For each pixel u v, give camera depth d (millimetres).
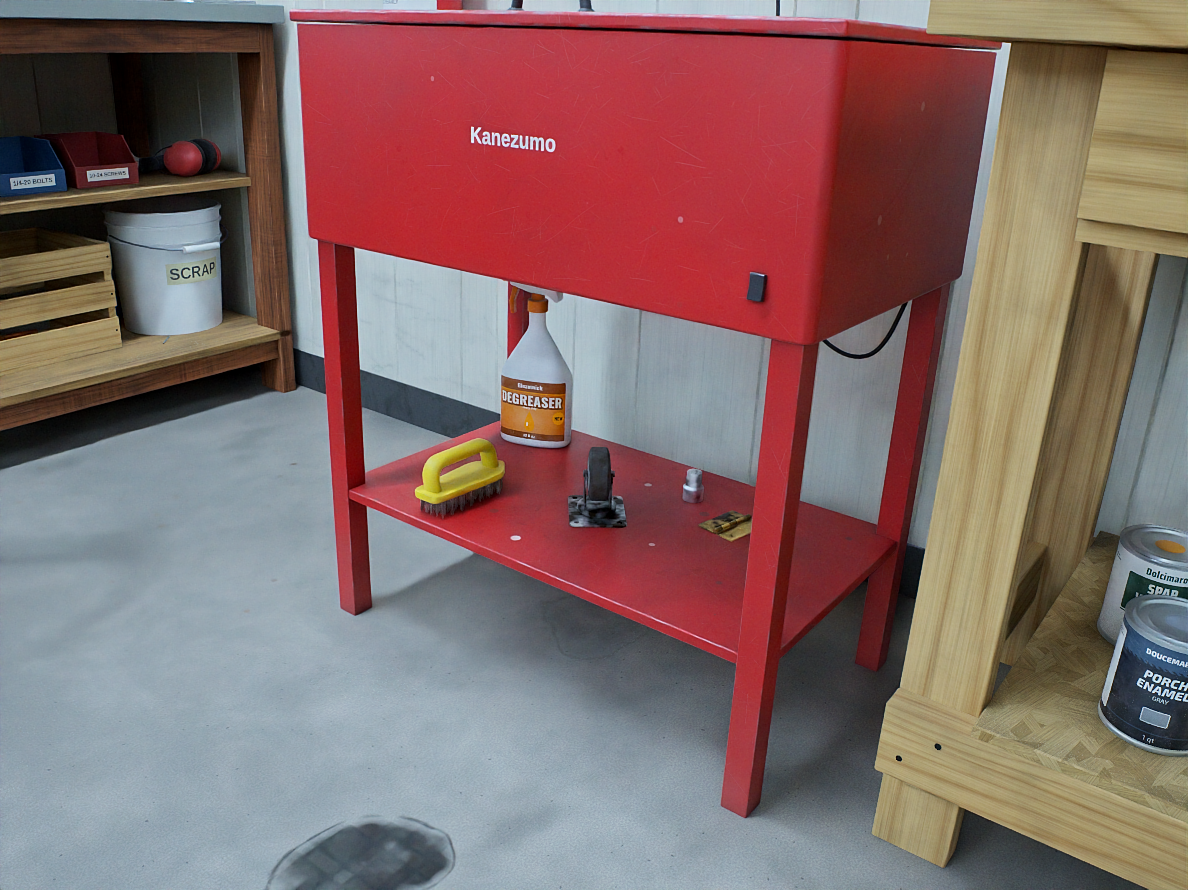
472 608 1600
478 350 2144
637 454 1654
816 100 880
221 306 2497
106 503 1894
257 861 1090
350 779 1220
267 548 1756
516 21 1048
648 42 965
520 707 1368
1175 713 949
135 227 2268
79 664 1412
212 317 2445
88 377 2083
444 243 1206
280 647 1476
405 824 1152
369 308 2323
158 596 1593
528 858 1113
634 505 1473
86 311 2190
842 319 997
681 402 1860
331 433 1469
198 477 2020
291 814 1160
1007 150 871
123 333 2384
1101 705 1023
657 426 1909
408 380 2308
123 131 2634
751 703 1128
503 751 1281
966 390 953
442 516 1403
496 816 1172
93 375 2092
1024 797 988
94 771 1209
